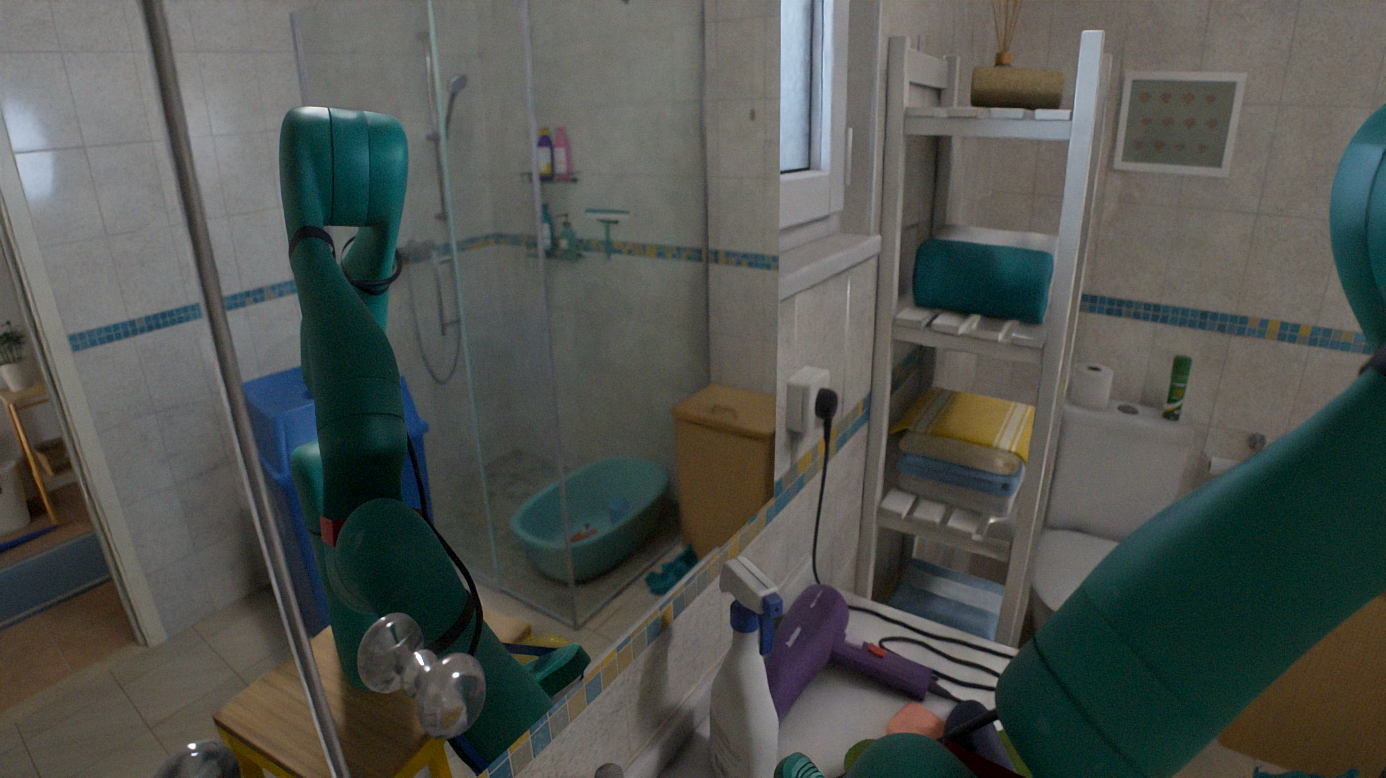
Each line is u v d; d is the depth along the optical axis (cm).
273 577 23.0
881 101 108.4
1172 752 22.2
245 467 22.5
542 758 63.2
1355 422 18.8
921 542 196.6
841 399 115.0
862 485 134.4
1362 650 152.9
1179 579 22.0
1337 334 163.7
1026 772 73.2
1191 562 21.9
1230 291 175.8
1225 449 187.7
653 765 78.7
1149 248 184.7
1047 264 111.2
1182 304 183.9
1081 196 97.4
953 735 31.2
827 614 94.2
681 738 83.6
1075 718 23.3
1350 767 161.9
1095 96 92.3
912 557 174.1
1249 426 182.3
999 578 242.2
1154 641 22.1
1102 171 185.9
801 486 106.4
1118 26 172.4
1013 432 129.2
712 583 86.7
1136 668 22.3
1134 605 22.9
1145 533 24.1
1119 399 201.5
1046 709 24.2
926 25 122.7
